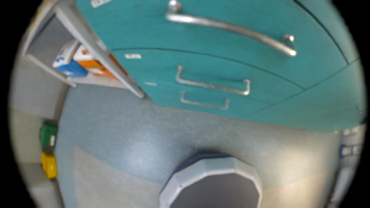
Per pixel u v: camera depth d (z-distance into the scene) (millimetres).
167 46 175
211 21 84
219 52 168
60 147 633
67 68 457
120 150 672
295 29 71
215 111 551
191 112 743
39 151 487
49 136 546
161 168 651
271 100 288
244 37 123
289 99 245
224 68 208
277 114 396
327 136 657
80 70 554
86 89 793
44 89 440
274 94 249
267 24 88
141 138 698
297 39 82
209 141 697
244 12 86
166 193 427
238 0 73
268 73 180
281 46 81
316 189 479
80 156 636
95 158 644
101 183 592
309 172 575
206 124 724
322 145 636
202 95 376
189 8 99
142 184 617
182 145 691
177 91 382
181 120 730
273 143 683
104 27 123
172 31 140
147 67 254
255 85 237
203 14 104
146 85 373
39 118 564
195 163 488
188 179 423
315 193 462
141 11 104
